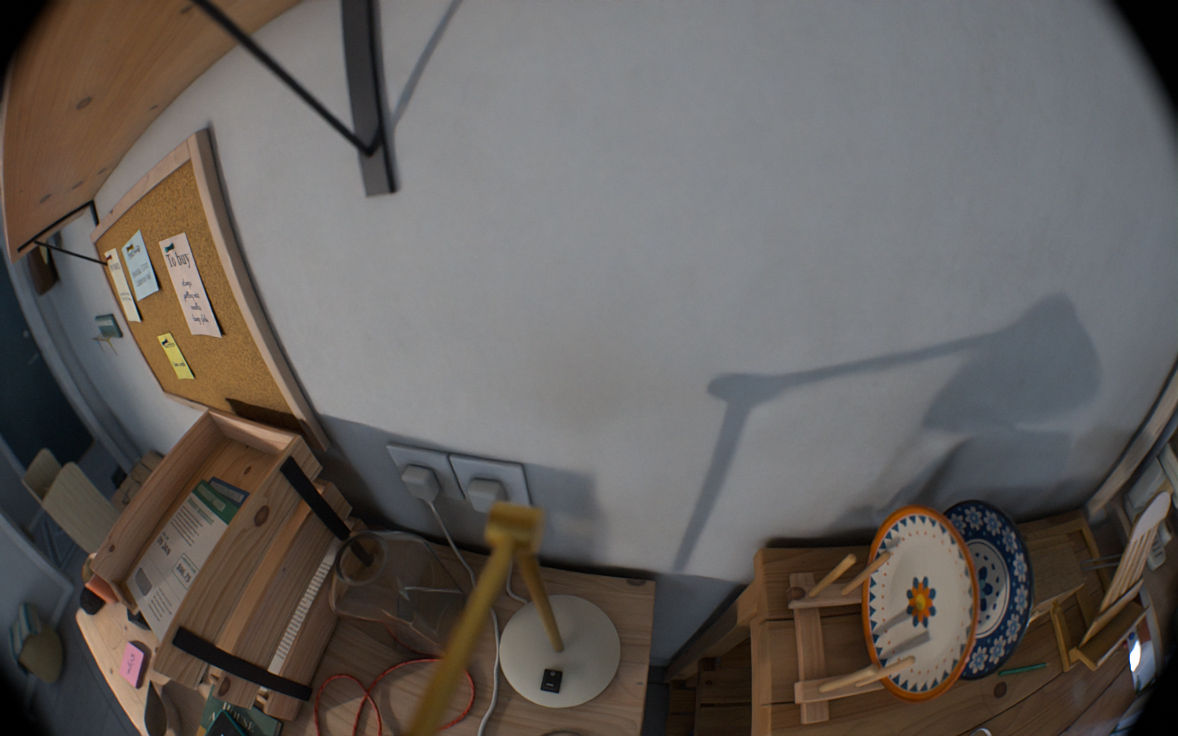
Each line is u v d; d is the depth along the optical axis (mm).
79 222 267
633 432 323
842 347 236
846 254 197
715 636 525
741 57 144
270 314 314
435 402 344
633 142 185
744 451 316
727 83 155
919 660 178
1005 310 177
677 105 168
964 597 152
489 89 176
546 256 238
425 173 212
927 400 245
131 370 550
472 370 310
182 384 454
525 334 279
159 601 203
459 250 244
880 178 162
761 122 164
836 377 252
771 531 390
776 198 188
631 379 288
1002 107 98
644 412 306
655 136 181
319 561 384
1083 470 236
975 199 144
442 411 350
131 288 328
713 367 268
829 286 212
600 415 317
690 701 730
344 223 241
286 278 282
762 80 149
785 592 336
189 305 315
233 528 260
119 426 1146
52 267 379
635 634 415
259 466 392
